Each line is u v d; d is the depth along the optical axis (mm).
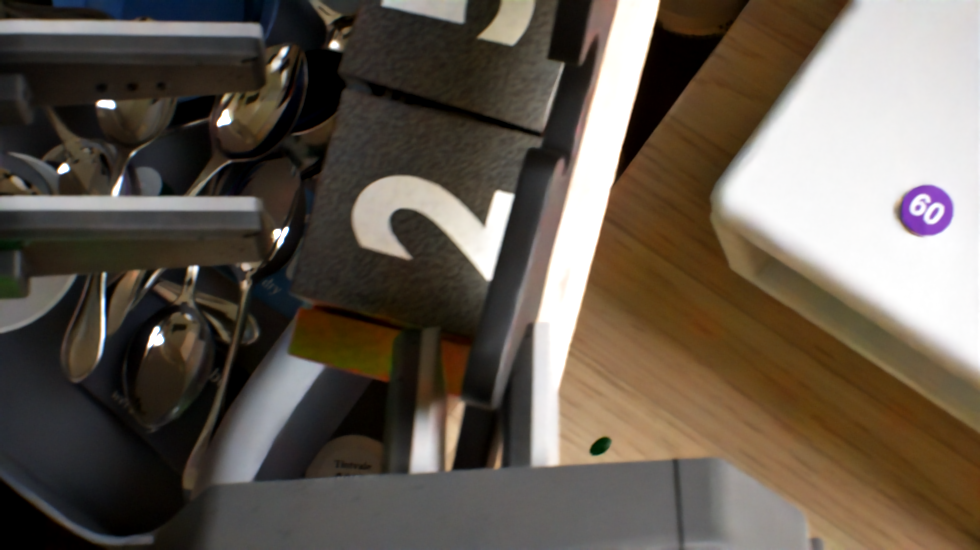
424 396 535
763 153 854
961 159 844
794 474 919
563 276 586
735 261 916
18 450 1072
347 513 490
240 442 935
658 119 1360
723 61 959
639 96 1365
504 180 588
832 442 920
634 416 932
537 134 594
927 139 848
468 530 485
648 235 947
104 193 1075
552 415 541
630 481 492
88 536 981
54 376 1078
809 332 930
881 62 856
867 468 916
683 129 955
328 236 588
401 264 587
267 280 1069
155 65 609
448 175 589
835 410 922
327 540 485
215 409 1054
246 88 625
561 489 491
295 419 1010
